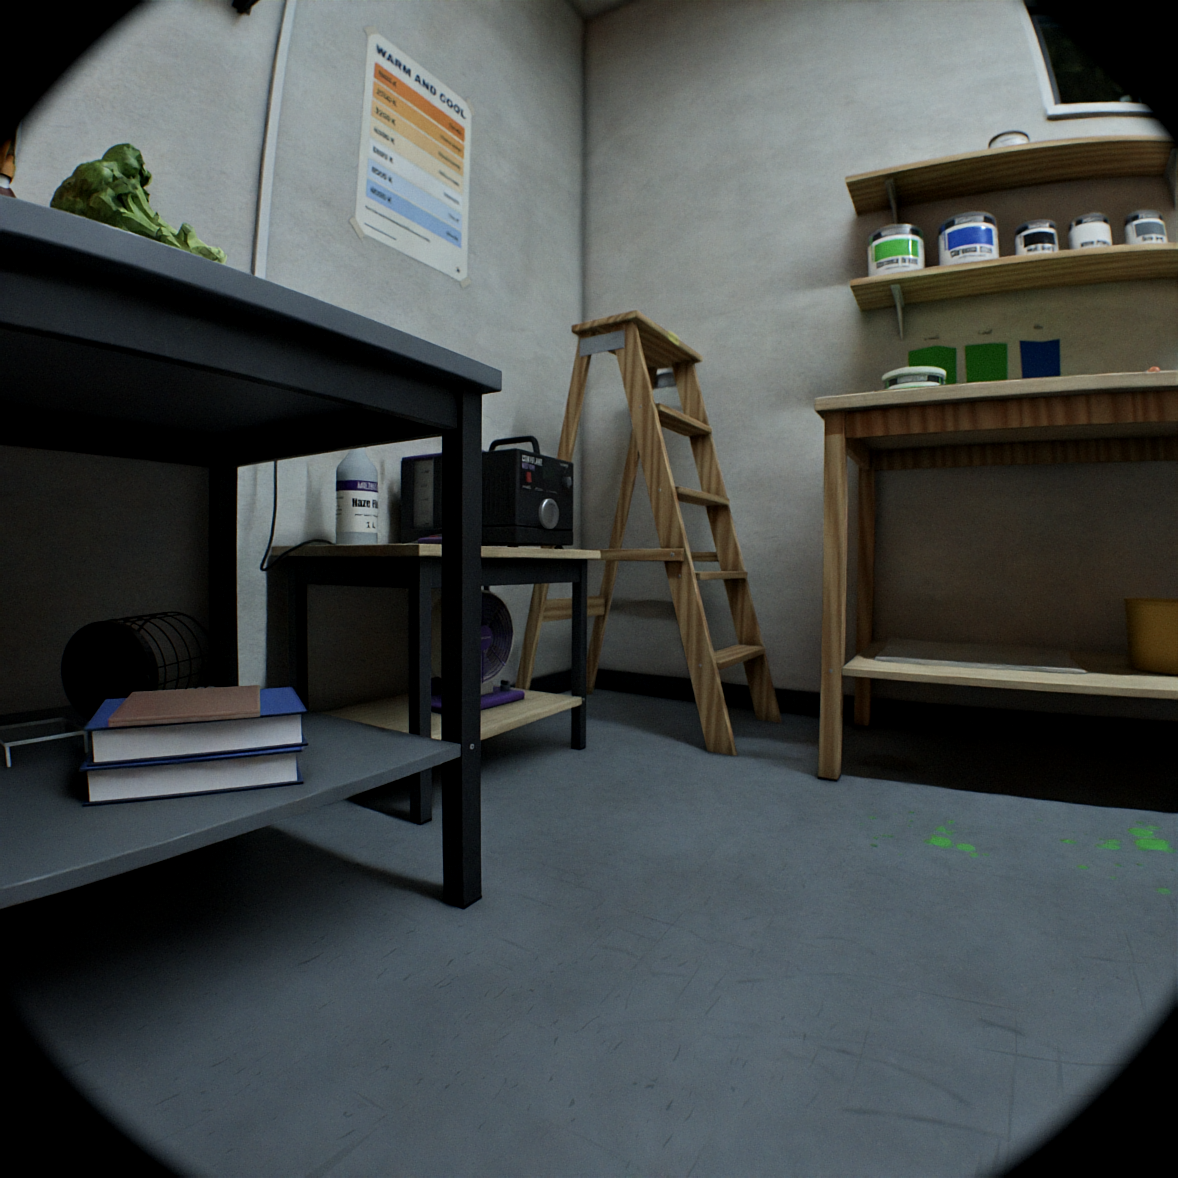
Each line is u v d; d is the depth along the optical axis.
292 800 0.636
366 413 0.964
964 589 1.779
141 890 0.849
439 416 0.823
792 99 1.990
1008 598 1.718
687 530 2.227
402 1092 0.529
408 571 1.161
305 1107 0.499
